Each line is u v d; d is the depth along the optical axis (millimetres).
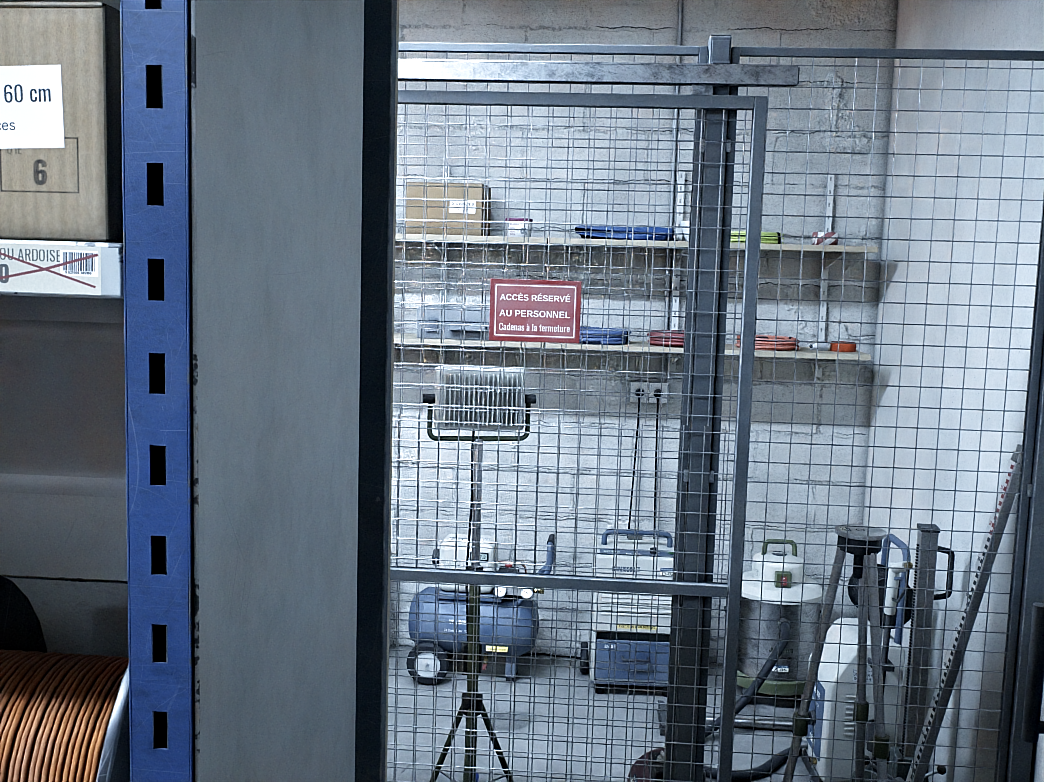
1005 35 3011
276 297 705
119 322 974
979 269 3147
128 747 694
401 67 2520
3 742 738
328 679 888
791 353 3988
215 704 618
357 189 926
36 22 576
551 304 2568
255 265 660
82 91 578
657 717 3956
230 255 615
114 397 982
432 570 2661
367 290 1012
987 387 3047
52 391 987
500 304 2578
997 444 2955
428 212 4080
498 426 2620
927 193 3680
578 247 4356
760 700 4140
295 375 757
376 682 1055
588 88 4282
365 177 1000
